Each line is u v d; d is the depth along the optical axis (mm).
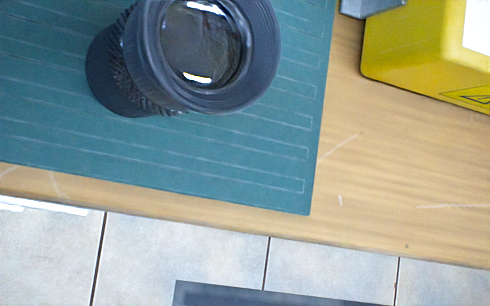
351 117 292
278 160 270
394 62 271
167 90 184
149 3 183
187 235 1202
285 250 1297
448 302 1491
